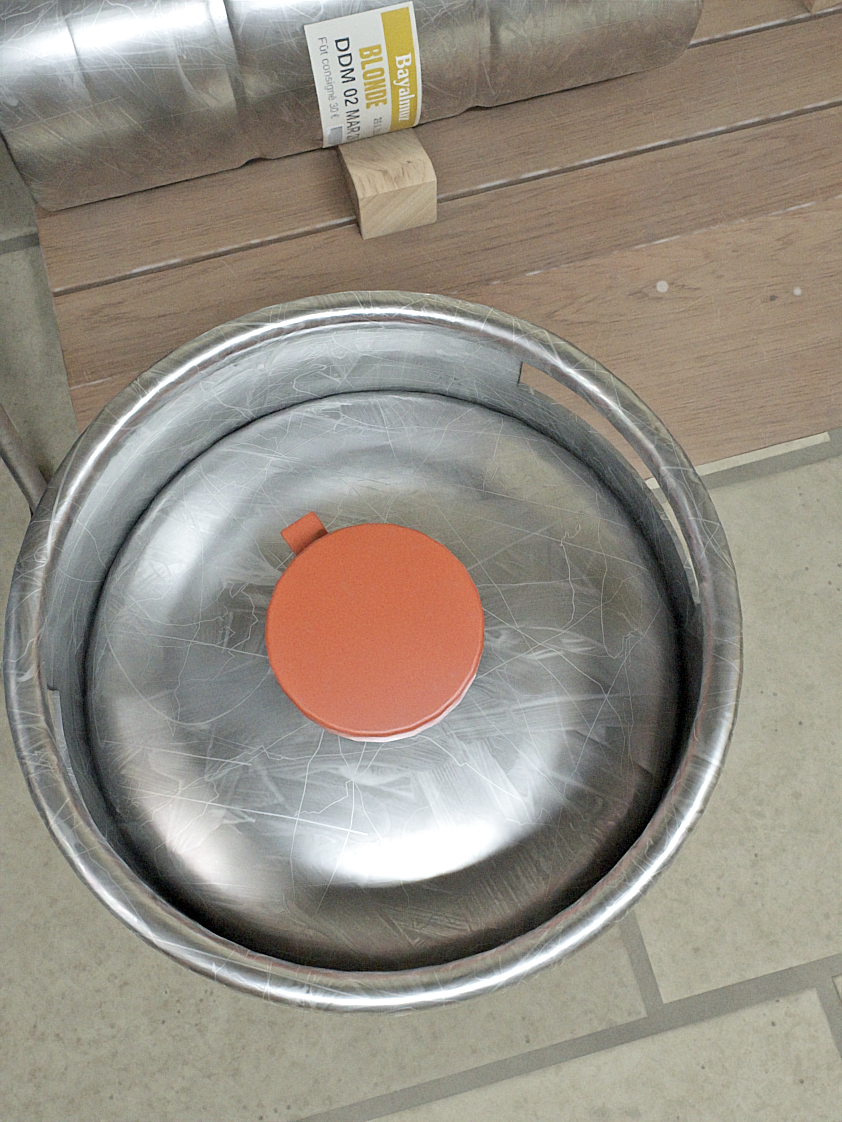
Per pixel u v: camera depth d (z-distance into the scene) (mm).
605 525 407
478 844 369
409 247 976
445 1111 818
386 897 367
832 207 985
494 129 1011
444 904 367
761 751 892
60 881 868
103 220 987
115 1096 823
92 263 975
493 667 380
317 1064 828
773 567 936
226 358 369
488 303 963
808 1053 827
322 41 825
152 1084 825
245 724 376
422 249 975
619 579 400
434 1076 825
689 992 841
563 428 423
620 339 966
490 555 393
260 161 1003
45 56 794
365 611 352
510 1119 816
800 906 858
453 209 987
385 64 850
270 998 308
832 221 984
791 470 962
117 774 386
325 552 358
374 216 950
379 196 925
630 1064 826
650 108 1016
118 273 972
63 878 869
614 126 1010
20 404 986
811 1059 825
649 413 357
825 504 952
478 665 380
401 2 821
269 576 391
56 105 814
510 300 964
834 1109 816
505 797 371
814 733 896
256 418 442
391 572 356
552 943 310
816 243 982
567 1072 825
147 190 996
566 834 374
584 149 1004
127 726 387
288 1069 827
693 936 852
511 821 371
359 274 969
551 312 965
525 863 371
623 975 843
